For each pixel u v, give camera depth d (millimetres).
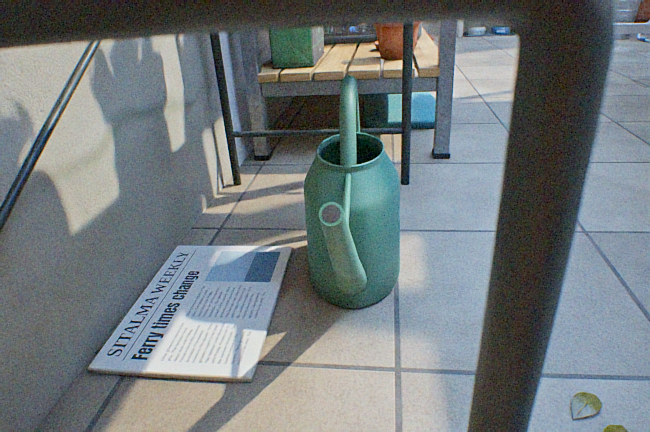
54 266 505
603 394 472
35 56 472
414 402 481
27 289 465
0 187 431
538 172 100
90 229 569
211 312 623
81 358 550
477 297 632
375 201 566
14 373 446
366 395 494
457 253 734
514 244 110
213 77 974
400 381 508
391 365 530
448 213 859
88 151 564
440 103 1054
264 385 515
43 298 488
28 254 467
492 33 3319
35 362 475
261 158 1173
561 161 96
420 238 784
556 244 106
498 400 133
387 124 1336
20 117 454
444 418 461
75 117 539
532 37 90
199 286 679
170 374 527
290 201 948
